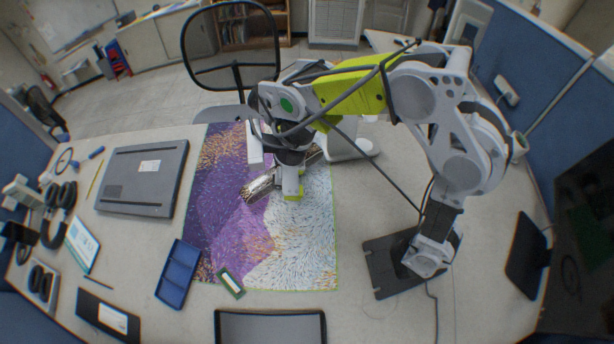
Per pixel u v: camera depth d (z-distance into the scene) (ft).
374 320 1.076
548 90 1.217
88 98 6.959
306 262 1.308
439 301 1.081
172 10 5.160
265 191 1.497
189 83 6.343
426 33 6.894
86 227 1.351
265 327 1.073
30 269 0.916
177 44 6.475
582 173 0.734
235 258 1.320
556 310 0.471
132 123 5.520
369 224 1.432
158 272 1.229
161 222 1.440
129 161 1.669
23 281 0.866
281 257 1.328
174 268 1.247
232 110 3.350
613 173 0.442
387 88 0.464
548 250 0.912
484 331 0.857
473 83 2.456
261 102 0.926
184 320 1.059
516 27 1.428
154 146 1.750
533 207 1.347
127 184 1.536
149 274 1.211
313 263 1.304
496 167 0.391
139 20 5.194
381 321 1.066
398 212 1.468
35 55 4.963
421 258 0.877
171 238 1.377
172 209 1.464
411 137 1.836
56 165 1.762
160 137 1.899
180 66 7.074
